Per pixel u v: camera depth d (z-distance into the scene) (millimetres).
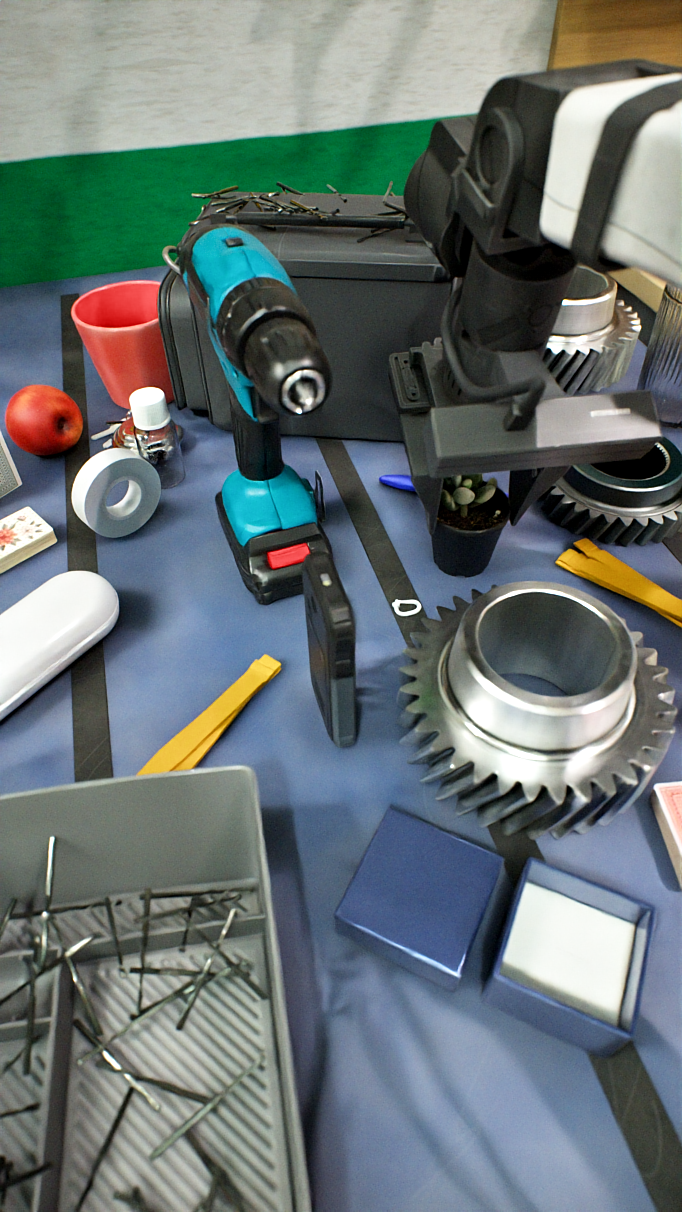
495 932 388
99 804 372
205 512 632
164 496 648
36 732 482
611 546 590
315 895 405
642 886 403
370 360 623
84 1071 344
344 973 376
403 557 587
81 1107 335
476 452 374
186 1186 314
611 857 415
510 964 355
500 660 490
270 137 935
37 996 361
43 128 868
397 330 600
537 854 416
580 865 412
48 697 502
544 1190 315
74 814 373
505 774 399
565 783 394
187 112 893
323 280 581
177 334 655
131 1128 328
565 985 347
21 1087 339
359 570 578
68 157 895
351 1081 344
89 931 386
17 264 966
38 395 653
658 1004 362
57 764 465
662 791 424
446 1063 348
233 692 490
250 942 380
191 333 652
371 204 616
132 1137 326
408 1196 314
